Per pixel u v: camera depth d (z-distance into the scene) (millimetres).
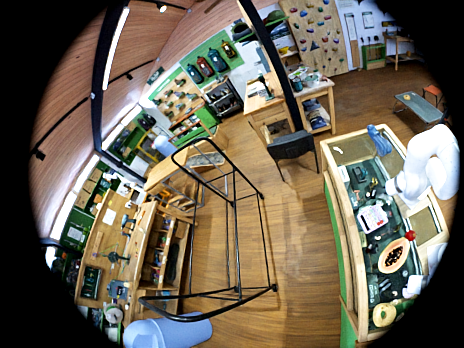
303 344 655
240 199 2116
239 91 3526
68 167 1409
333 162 759
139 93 3228
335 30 1786
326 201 1458
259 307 1103
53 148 869
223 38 2330
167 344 594
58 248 1048
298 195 1690
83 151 1796
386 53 1741
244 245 1656
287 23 1952
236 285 1373
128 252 1355
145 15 993
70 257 1211
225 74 3120
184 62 2772
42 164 711
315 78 1287
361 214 513
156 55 2420
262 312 1053
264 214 1780
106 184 2323
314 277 1066
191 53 2593
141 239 1348
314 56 2437
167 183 1895
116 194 1610
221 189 2444
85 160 2025
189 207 2508
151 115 4122
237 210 2026
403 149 520
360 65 2337
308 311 874
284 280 1189
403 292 210
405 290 206
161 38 1953
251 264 1464
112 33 686
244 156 2637
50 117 631
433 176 222
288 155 1398
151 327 663
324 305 843
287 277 1195
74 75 695
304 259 1228
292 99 1494
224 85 3383
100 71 1007
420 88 1199
